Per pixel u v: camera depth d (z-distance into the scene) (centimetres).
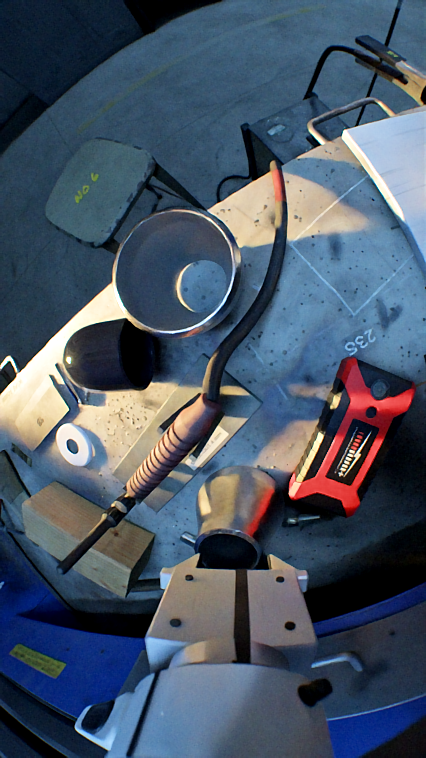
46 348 38.5
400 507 28.3
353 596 32.0
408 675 8.2
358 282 26.2
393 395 23.3
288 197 26.4
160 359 33.6
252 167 65.6
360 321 26.8
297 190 26.0
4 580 44.9
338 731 6.6
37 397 40.3
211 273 30.3
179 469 34.4
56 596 52.6
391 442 23.7
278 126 45.7
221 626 10.9
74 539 32.4
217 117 103.2
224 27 85.0
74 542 32.3
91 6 57.5
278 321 29.3
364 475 24.7
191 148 110.1
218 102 101.0
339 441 25.3
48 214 68.7
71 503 38.9
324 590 33.1
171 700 5.2
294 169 25.5
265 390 30.8
